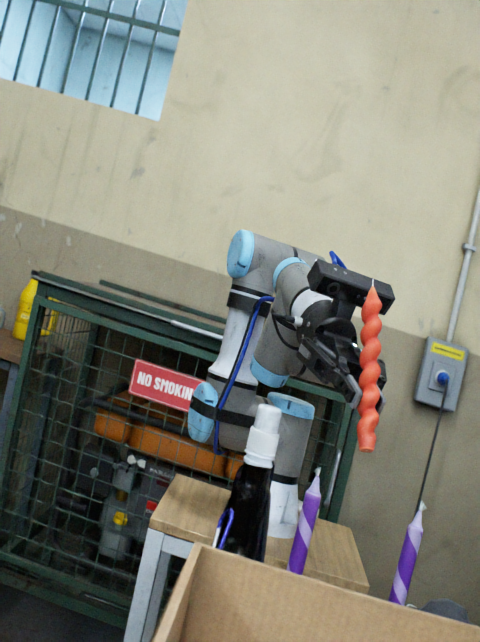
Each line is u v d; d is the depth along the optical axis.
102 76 5.678
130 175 2.923
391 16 2.869
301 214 2.889
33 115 2.943
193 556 0.719
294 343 1.227
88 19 5.445
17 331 2.744
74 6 2.980
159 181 2.917
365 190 2.876
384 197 2.873
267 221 2.896
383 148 2.872
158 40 5.485
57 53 5.459
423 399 2.813
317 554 1.388
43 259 2.942
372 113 2.874
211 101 2.906
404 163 2.868
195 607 0.756
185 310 2.833
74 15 5.438
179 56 2.912
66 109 2.936
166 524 1.306
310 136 2.887
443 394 2.809
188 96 2.910
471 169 2.855
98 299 2.160
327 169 2.884
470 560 2.858
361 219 2.878
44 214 2.941
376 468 2.877
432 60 2.861
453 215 2.859
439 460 2.864
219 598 0.755
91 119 2.931
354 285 1.080
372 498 2.878
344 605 0.748
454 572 2.862
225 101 2.903
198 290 2.910
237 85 2.901
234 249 1.414
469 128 2.855
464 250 2.857
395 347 2.872
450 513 2.862
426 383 2.812
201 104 2.908
